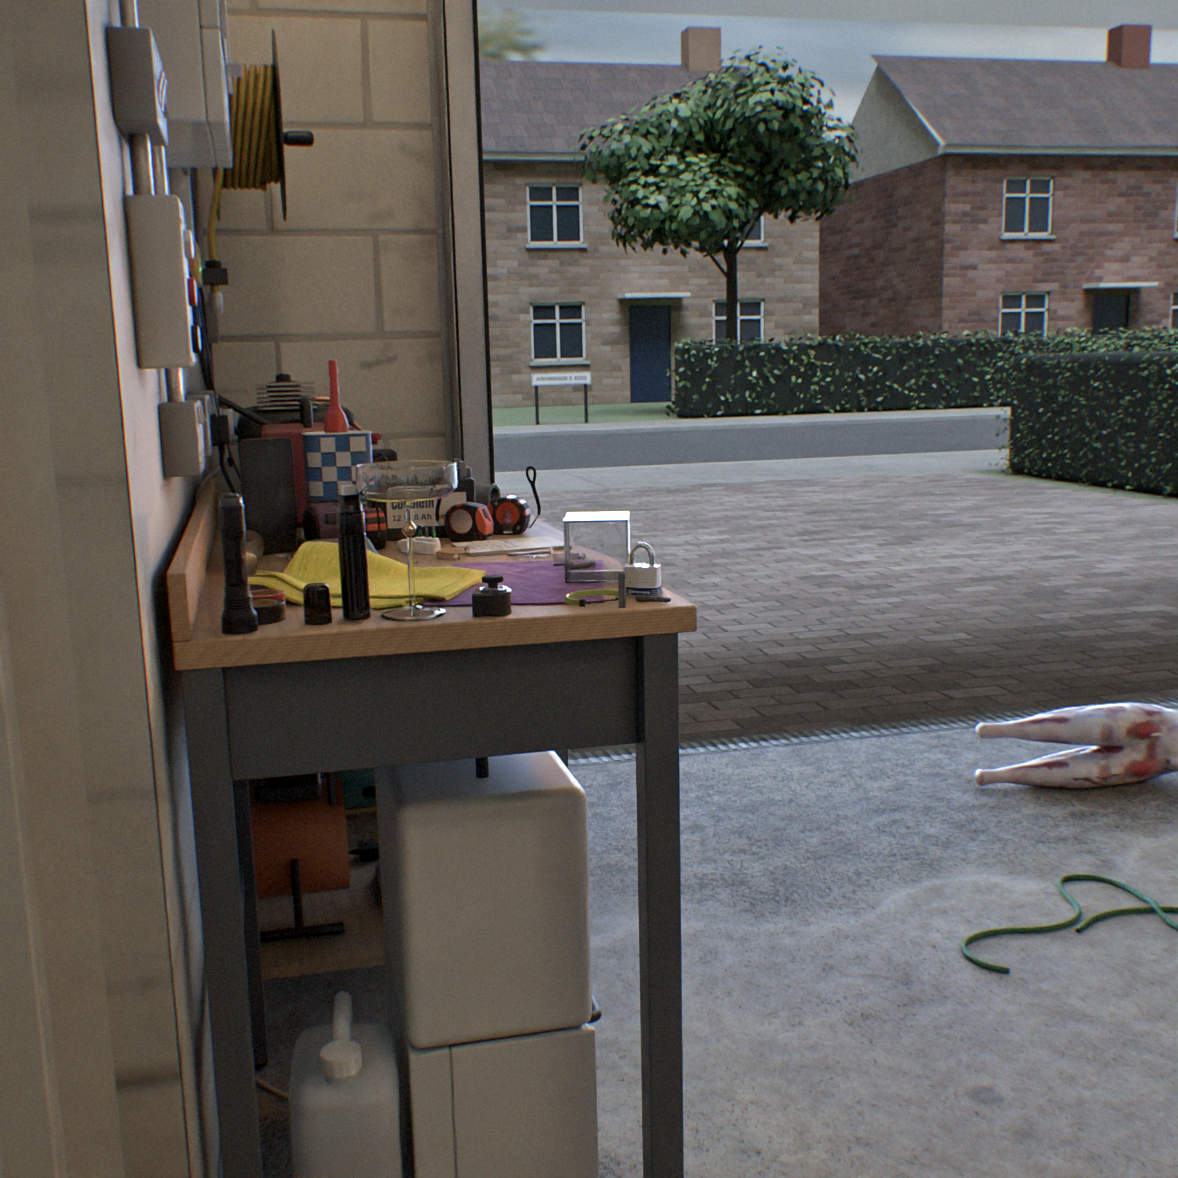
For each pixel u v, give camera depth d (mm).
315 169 2807
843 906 2523
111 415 1125
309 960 2028
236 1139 1406
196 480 2254
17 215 1080
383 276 2878
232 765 1357
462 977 1557
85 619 1150
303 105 2779
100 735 1170
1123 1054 1974
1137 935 2368
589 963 1600
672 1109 1523
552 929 1573
